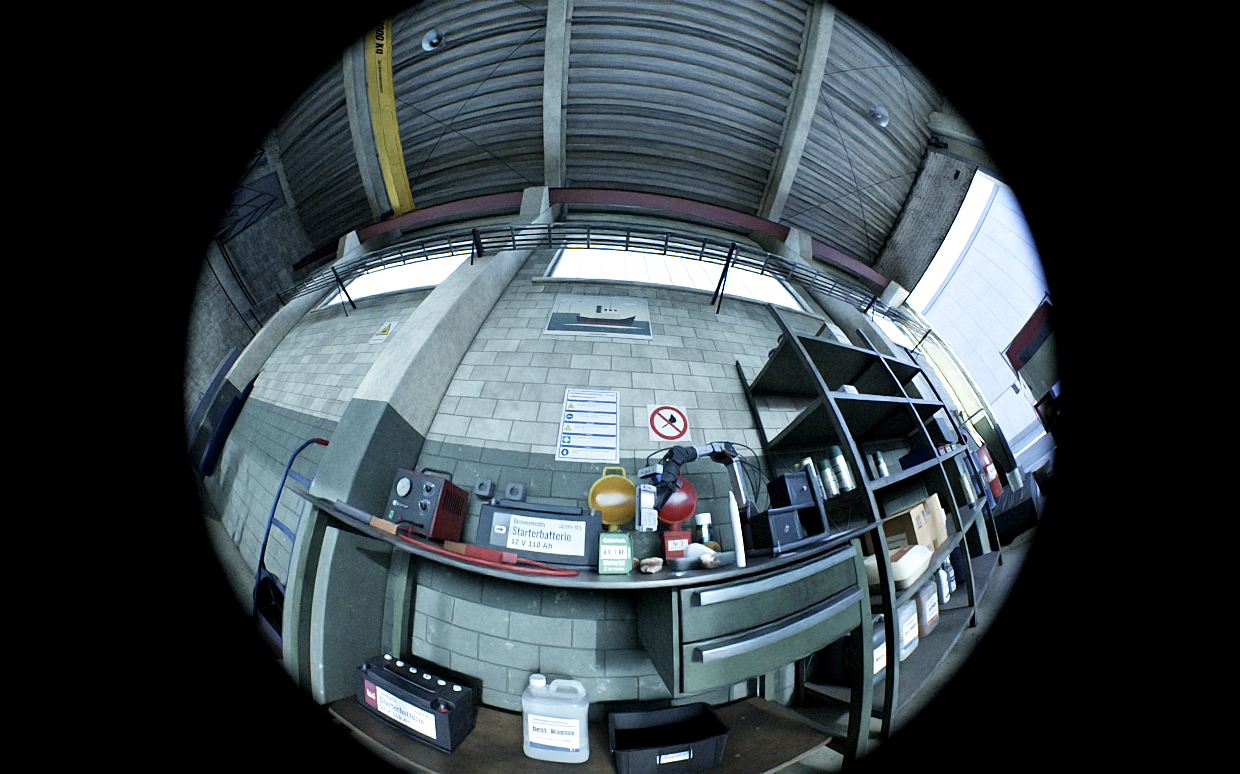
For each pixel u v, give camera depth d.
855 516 0.929
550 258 2.405
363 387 0.795
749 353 1.676
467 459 1.022
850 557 0.330
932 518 0.483
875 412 0.954
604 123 2.598
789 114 1.969
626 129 2.689
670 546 0.741
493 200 2.644
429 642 0.483
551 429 1.174
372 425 0.694
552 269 2.395
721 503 1.004
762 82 1.657
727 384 1.460
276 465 0.641
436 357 1.124
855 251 3.769
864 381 1.320
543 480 1.013
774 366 1.231
